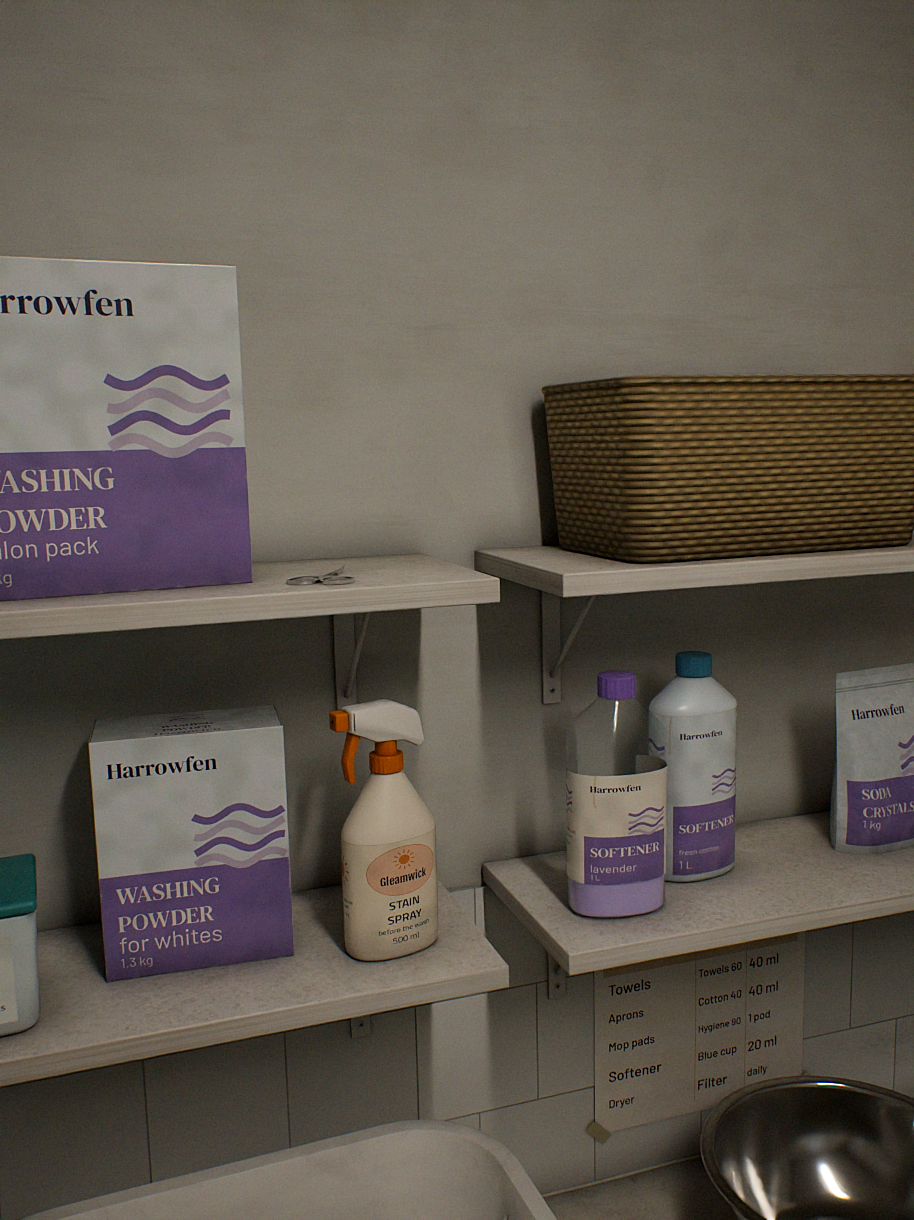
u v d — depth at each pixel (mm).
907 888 1155
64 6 998
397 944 1020
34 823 1092
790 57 1236
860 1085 1341
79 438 890
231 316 924
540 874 1212
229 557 951
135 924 992
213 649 1124
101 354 887
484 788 1244
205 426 928
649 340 1230
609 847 1080
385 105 1101
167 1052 914
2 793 1078
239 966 1017
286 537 1131
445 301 1149
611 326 1213
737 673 1331
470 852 1250
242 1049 1189
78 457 891
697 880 1181
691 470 1019
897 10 1271
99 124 1021
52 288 866
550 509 1221
